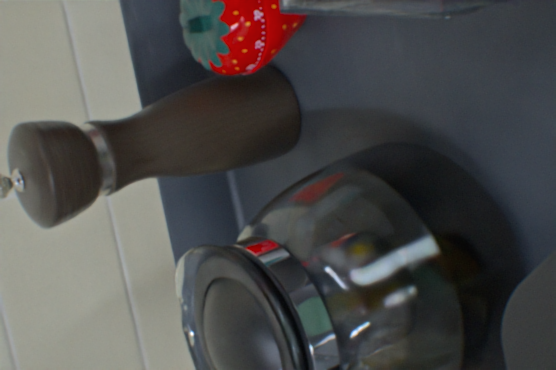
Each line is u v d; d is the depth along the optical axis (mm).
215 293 409
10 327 752
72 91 767
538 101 392
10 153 485
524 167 408
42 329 766
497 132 416
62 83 762
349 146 509
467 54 418
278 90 533
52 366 773
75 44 768
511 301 100
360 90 489
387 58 464
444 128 443
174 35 596
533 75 390
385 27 460
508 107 406
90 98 777
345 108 503
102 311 794
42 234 761
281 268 387
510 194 419
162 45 591
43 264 763
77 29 766
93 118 780
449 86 433
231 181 624
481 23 407
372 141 491
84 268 783
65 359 778
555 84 382
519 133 405
